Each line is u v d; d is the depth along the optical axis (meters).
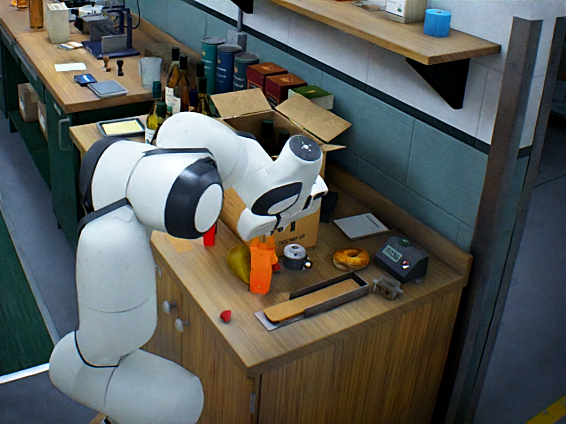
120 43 3.111
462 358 1.760
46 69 2.857
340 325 1.470
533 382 2.262
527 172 1.637
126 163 0.867
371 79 1.986
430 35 1.584
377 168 2.005
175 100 2.453
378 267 1.699
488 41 1.564
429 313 1.650
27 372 2.206
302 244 1.759
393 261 1.674
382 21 1.702
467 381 1.830
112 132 2.402
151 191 0.837
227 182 1.013
